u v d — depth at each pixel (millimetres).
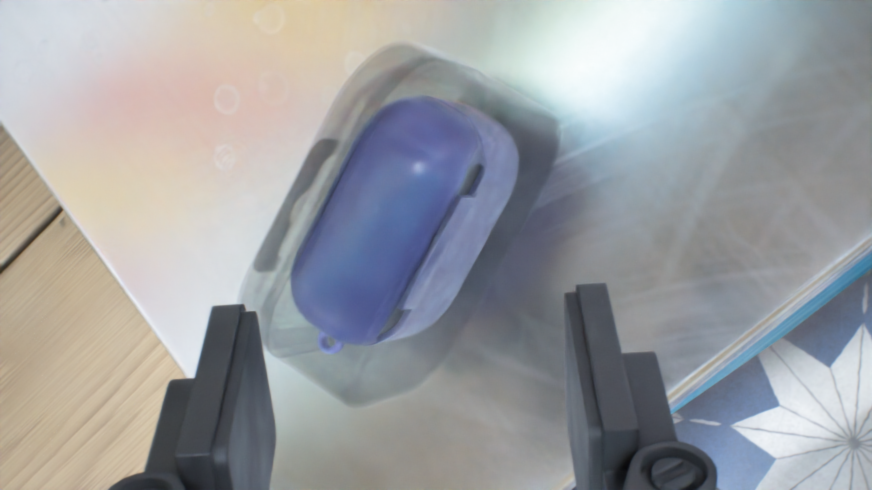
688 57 271
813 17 262
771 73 265
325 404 304
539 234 284
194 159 316
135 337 810
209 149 314
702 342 271
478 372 290
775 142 265
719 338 270
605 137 278
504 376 287
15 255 849
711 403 1127
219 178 313
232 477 190
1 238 846
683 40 271
